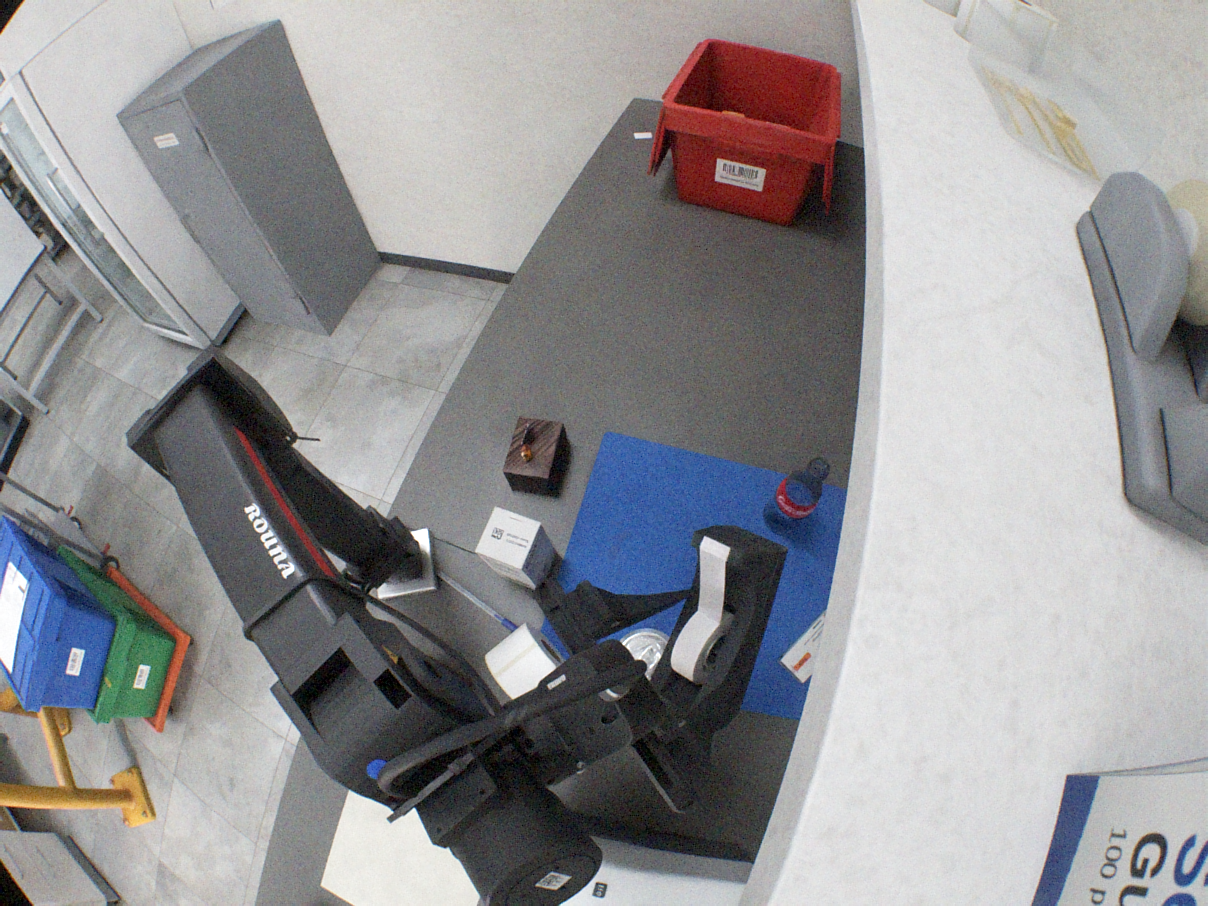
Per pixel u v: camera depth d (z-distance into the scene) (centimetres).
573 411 77.6
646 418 76.9
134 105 94.2
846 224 96.8
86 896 65.4
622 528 69.3
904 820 8.5
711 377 80.0
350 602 23.3
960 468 12.2
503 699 59.9
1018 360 13.8
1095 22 24.5
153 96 92.6
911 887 7.7
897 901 7.6
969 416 12.9
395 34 112.7
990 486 12.0
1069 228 17.4
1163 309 11.0
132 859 95.5
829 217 97.6
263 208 140.4
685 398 78.4
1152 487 10.3
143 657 113.0
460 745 14.6
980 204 17.5
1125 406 12.2
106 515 162.7
